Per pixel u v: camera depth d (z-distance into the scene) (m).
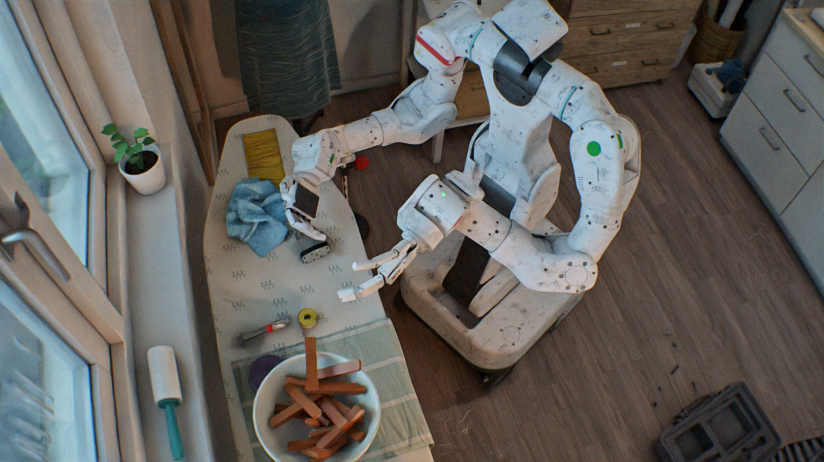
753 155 2.651
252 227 1.414
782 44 2.280
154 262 1.147
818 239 2.328
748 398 2.019
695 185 2.766
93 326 0.928
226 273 1.348
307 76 2.244
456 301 2.102
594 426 2.069
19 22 0.820
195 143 1.977
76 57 1.009
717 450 1.903
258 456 1.111
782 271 2.496
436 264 1.999
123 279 1.080
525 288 1.961
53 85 0.946
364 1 2.585
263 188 1.475
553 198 1.562
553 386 2.157
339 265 1.377
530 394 2.136
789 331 2.314
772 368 2.212
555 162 1.425
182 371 1.021
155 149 1.221
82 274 0.854
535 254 1.178
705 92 3.004
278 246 1.397
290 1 1.946
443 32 1.258
